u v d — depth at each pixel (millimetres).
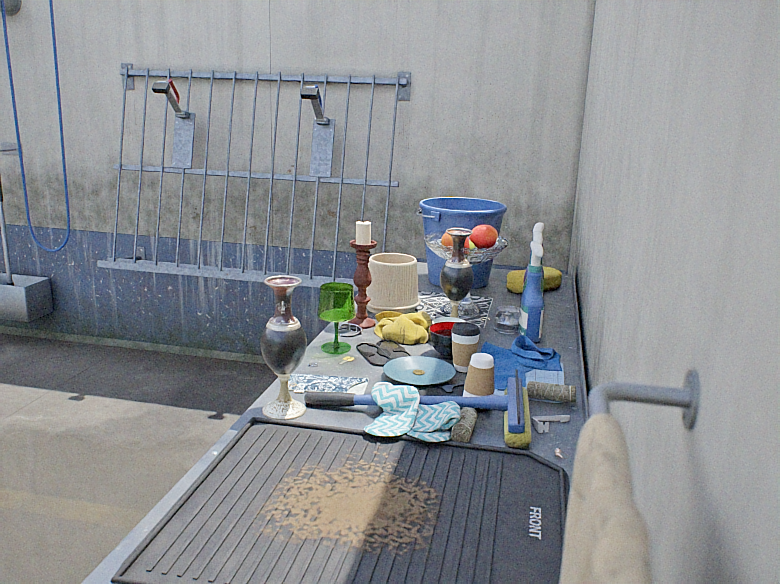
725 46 577
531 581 957
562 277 2516
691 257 632
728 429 469
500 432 1376
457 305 1921
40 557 2174
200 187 3549
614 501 411
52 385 3366
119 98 3515
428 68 3166
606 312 1334
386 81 3180
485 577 958
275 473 1197
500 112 3151
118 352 3790
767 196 432
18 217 3818
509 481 1197
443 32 3113
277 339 1352
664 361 714
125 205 3664
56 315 3933
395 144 3287
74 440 2869
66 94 3570
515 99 3123
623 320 1070
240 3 3266
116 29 3425
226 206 3546
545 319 2055
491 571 974
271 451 1263
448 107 3193
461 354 1636
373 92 3186
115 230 3450
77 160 3654
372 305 2031
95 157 3628
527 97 3110
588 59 3018
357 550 1008
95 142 3606
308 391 1522
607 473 436
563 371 1673
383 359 1713
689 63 727
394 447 1296
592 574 381
